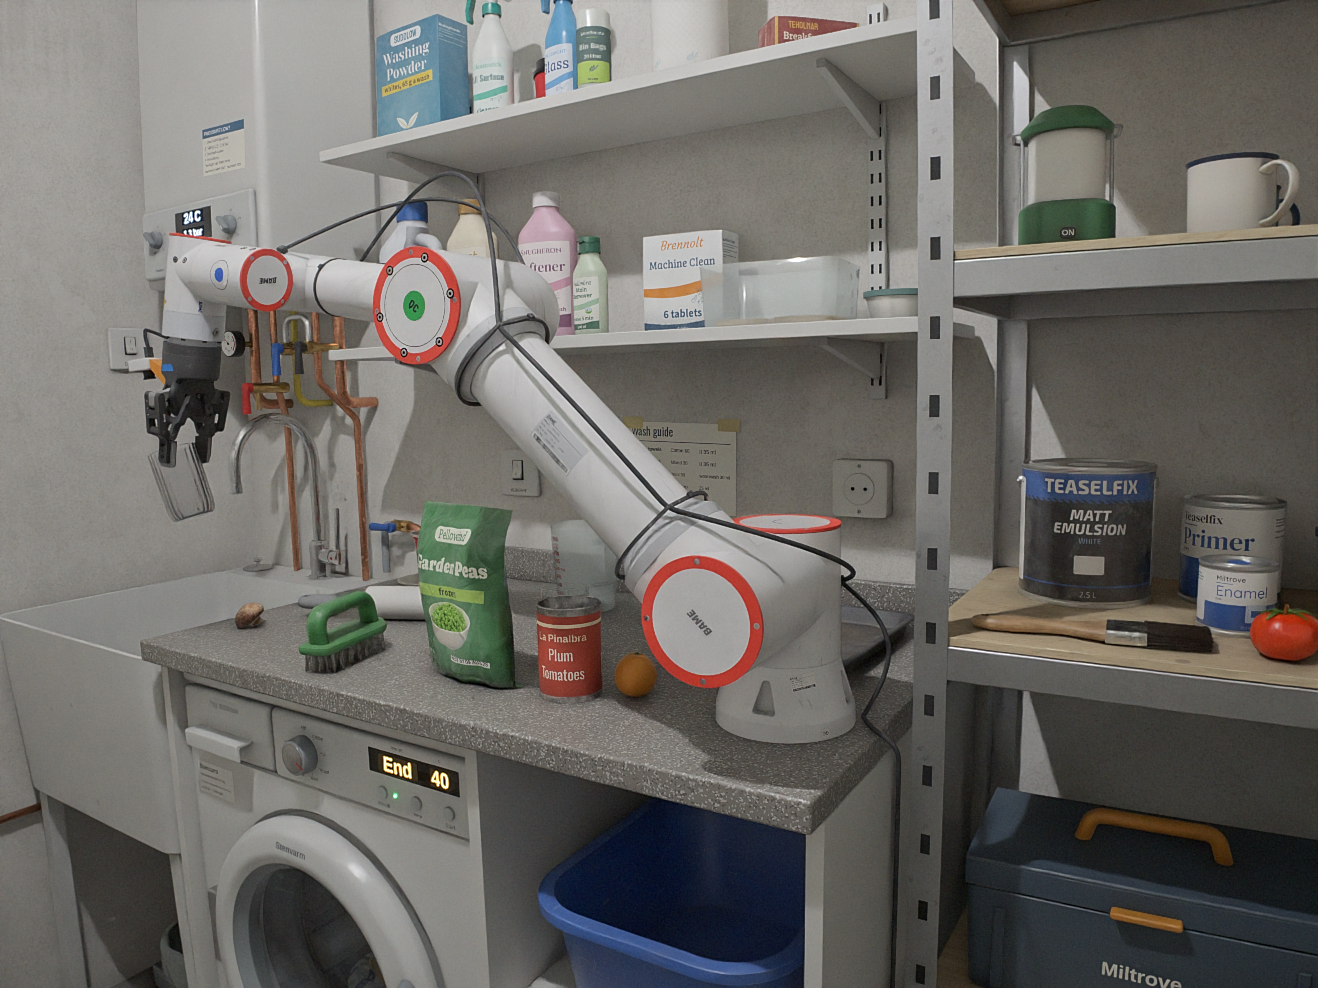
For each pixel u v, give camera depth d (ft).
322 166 5.546
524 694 3.531
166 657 4.257
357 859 3.832
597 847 3.779
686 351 4.944
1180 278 2.545
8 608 5.601
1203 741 3.824
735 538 2.705
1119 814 3.358
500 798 3.499
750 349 4.746
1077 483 3.313
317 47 5.459
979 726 4.330
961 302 3.238
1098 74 3.760
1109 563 3.307
